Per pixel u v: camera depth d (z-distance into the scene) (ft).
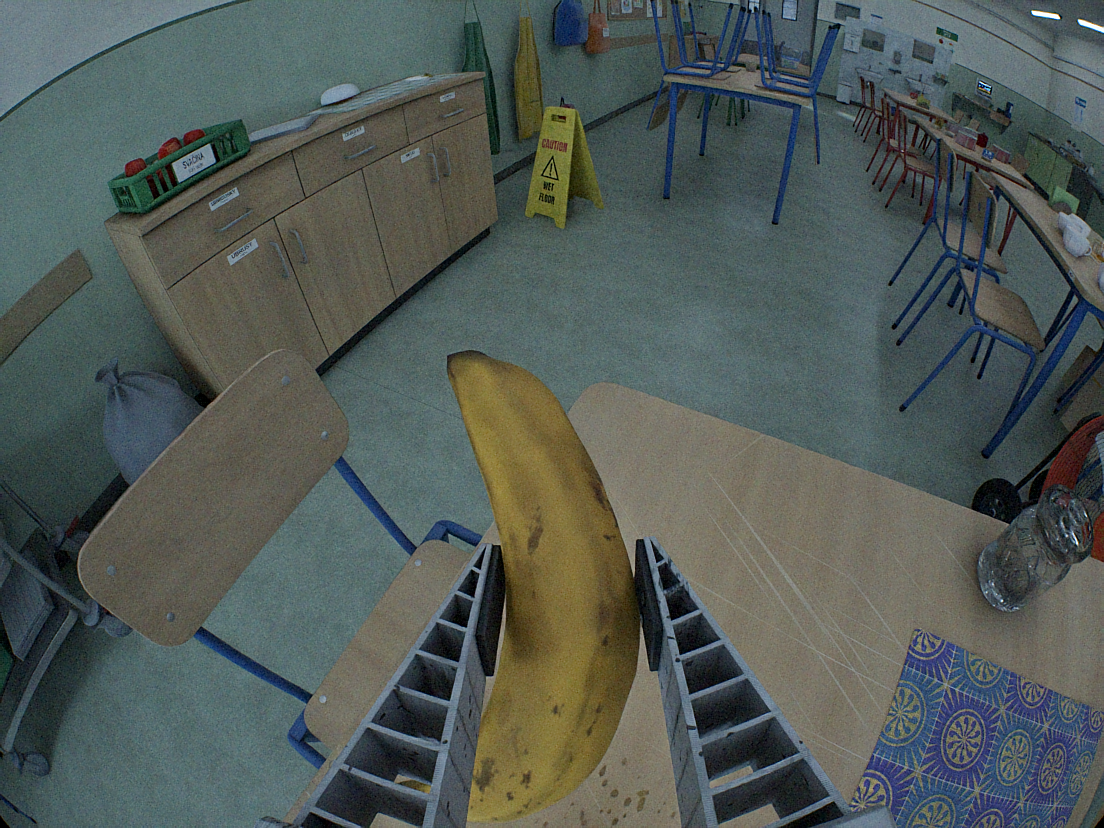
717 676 0.278
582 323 6.046
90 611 2.679
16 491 2.855
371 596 3.621
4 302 2.420
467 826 0.772
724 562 1.216
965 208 3.769
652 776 0.845
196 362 4.195
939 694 0.839
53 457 3.335
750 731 0.209
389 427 4.943
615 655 0.326
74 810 1.456
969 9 12.146
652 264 7.037
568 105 10.135
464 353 0.427
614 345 5.717
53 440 3.315
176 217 3.103
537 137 10.533
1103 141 7.837
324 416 1.782
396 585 2.191
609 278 6.782
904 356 5.417
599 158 10.782
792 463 1.430
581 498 0.361
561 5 8.584
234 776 2.405
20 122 1.836
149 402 3.719
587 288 6.613
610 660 0.322
